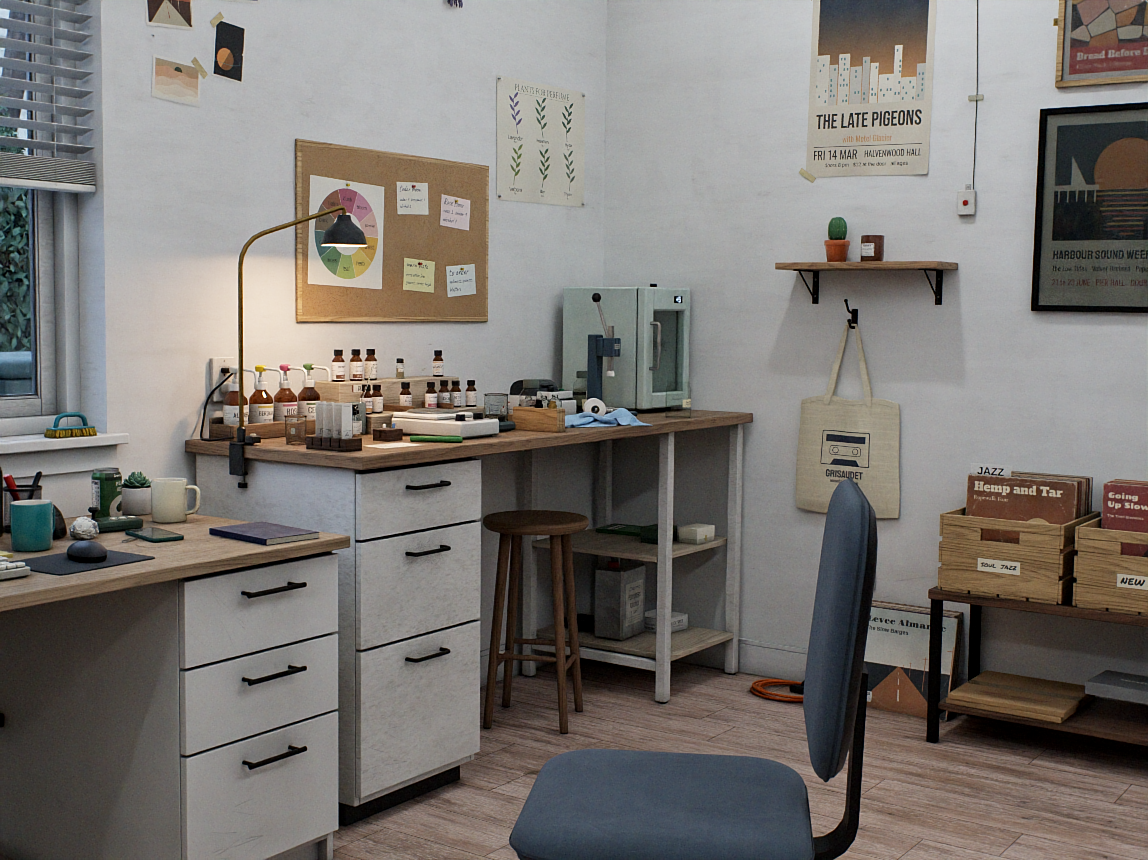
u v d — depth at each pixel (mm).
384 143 4167
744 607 4884
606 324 4749
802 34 4636
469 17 4451
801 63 4644
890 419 4505
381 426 3843
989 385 4346
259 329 3810
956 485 4424
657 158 4981
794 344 4717
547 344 4885
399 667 3432
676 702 4505
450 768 3645
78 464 3355
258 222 3786
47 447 3252
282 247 3861
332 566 3110
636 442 5100
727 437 4884
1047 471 4259
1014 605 3940
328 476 3343
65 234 3420
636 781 2270
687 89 4895
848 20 4538
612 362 4581
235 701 2902
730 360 4860
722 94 4818
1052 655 4282
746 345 4821
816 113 4621
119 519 3160
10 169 3205
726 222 4838
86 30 3387
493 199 4599
